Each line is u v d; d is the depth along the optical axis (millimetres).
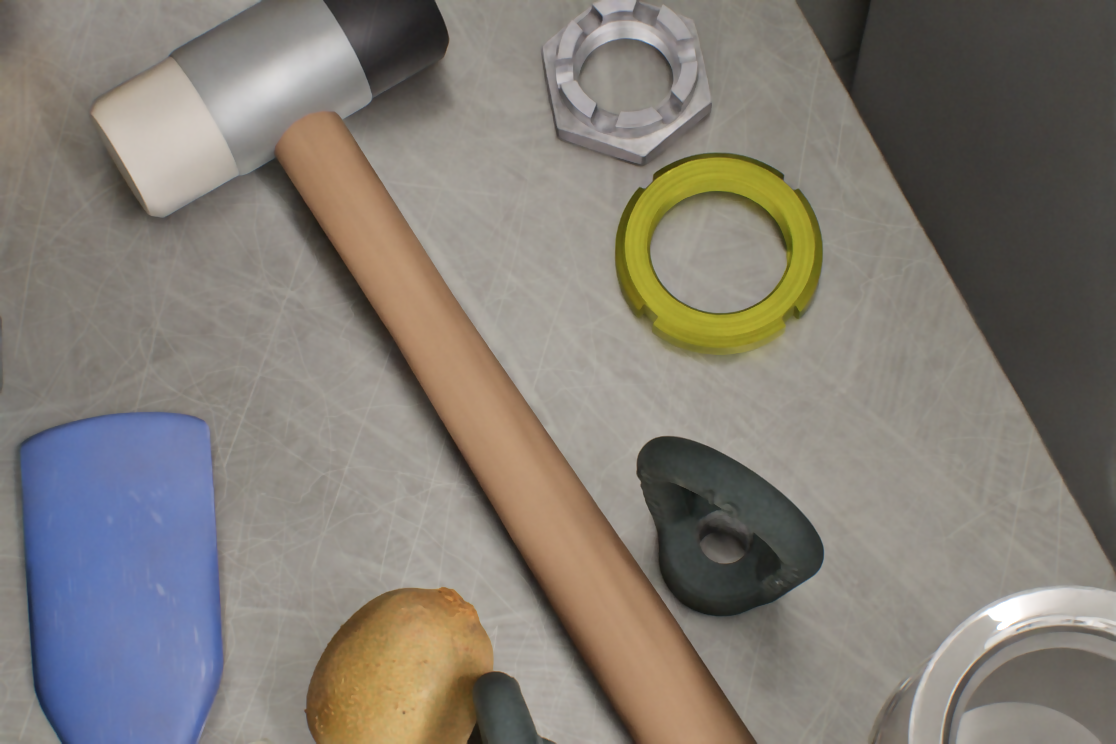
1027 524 849
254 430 858
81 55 894
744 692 834
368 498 852
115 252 875
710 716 810
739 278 871
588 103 869
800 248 864
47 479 846
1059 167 1440
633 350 865
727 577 823
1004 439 856
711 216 877
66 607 832
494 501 833
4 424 859
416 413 859
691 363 864
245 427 858
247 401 861
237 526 849
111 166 883
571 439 857
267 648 839
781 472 854
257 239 876
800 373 863
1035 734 829
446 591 810
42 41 895
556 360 864
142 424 848
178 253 874
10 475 854
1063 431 1629
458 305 848
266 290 871
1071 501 851
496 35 895
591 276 872
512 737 751
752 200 879
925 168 1657
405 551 847
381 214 851
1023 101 1448
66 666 827
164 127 845
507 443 831
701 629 840
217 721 833
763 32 895
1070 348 1551
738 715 819
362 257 848
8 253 875
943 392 861
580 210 878
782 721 832
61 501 843
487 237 876
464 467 854
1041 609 740
